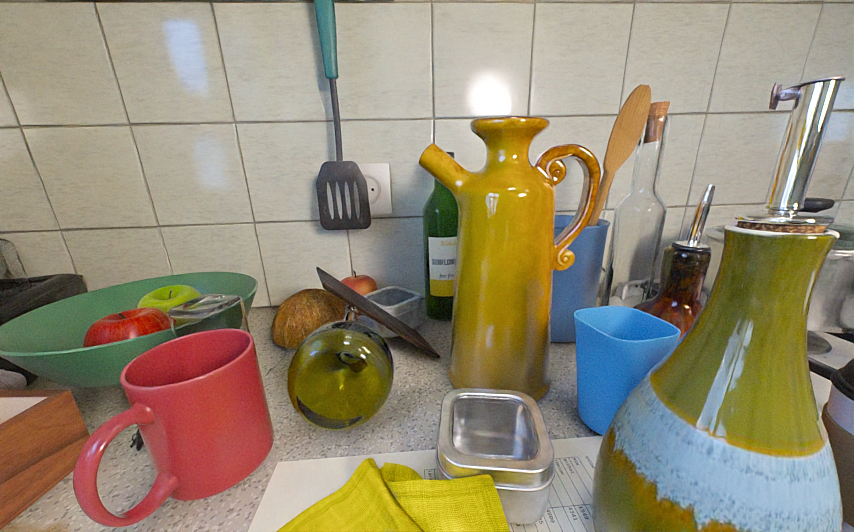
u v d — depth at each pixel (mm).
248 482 239
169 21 429
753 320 131
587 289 395
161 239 515
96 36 428
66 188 481
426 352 384
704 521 136
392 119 487
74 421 253
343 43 450
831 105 114
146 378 237
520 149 268
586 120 505
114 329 315
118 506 224
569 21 462
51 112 451
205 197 499
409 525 190
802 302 125
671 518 145
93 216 496
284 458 258
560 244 294
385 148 496
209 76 451
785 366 128
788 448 126
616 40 474
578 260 379
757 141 534
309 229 526
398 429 284
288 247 532
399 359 393
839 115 531
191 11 427
